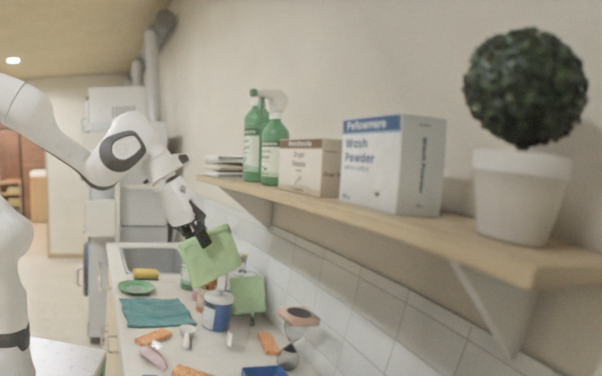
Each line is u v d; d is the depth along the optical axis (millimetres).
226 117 1358
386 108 463
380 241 513
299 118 795
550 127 118
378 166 356
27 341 809
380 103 477
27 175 7863
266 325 965
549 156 121
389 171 333
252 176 814
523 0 144
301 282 814
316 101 703
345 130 429
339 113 616
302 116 779
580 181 122
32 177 7422
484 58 160
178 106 2184
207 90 1569
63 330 2862
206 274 791
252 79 1061
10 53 3311
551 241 156
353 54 529
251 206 1015
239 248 1273
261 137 776
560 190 120
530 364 180
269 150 695
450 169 331
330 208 419
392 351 454
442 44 300
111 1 2086
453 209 330
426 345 372
